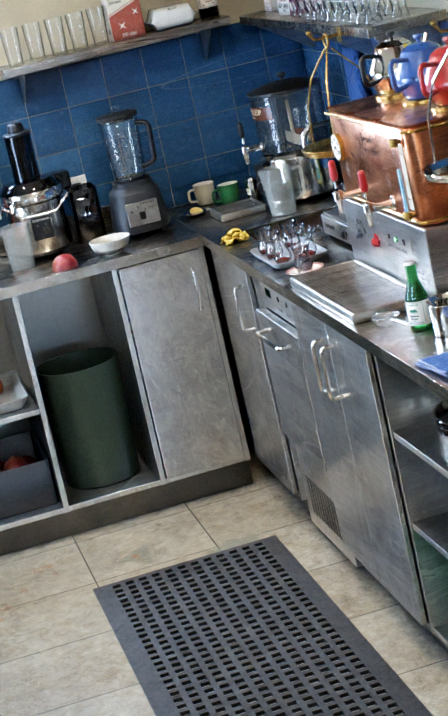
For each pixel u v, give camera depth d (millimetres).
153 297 5900
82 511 6027
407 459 4367
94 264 5832
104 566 5684
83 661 5007
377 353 4173
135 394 6082
